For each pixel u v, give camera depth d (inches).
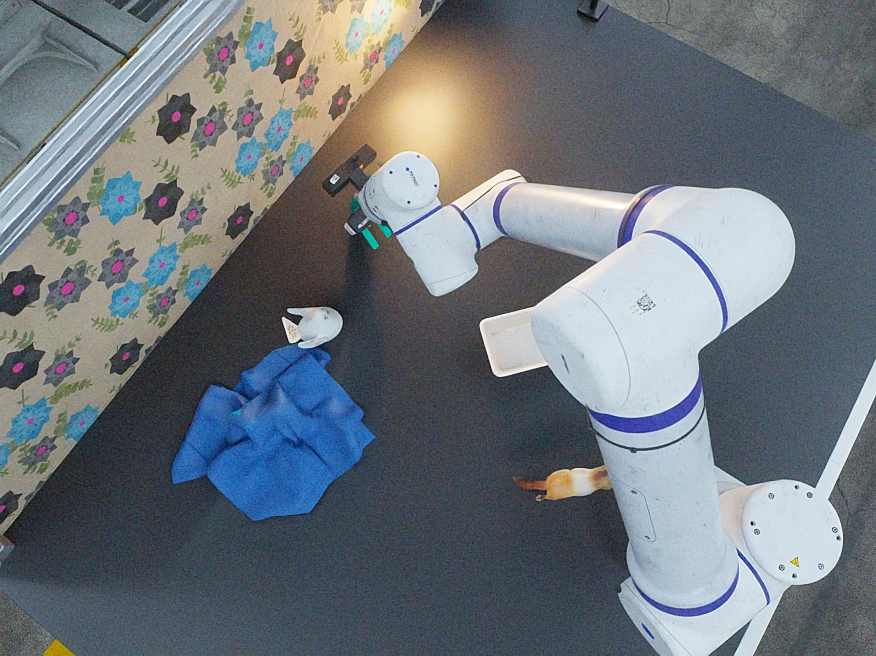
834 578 80.86
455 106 63.03
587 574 49.70
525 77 64.01
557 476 47.42
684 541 32.94
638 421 27.31
